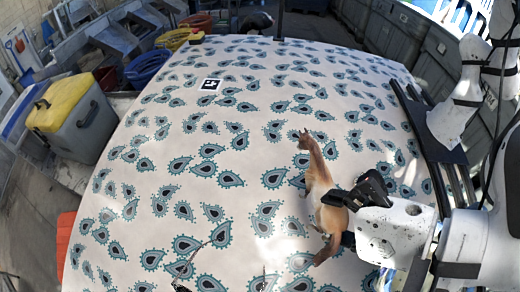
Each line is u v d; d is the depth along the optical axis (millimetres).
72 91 411
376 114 553
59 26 518
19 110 536
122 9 1061
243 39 843
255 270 295
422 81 1317
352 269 289
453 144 435
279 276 288
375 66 767
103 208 333
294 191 395
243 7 3891
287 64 699
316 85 623
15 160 1009
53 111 350
